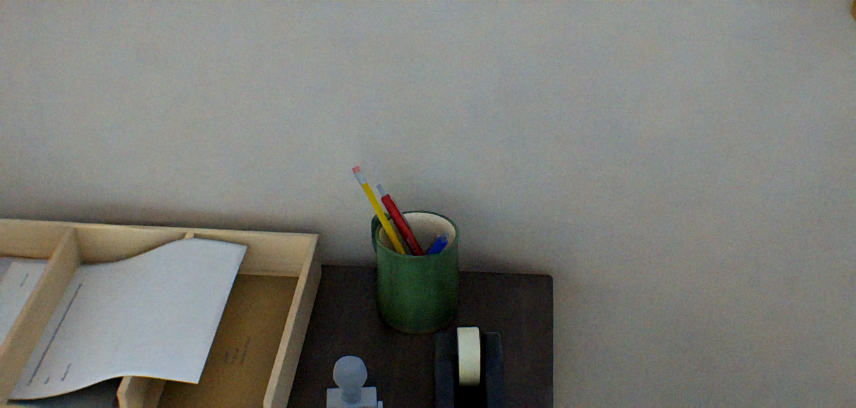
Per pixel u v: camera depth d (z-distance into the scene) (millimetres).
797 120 1152
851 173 1179
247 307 1189
